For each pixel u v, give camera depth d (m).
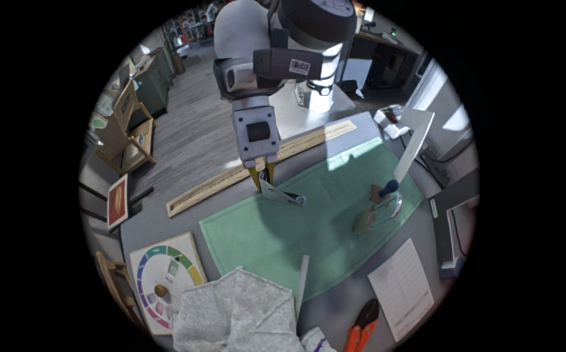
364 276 0.237
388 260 0.240
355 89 1.685
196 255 0.242
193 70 2.321
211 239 0.268
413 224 0.275
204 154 1.332
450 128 0.283
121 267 0.512
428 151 0.366
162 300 0.191
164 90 1.628
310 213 0.291
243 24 0.129
